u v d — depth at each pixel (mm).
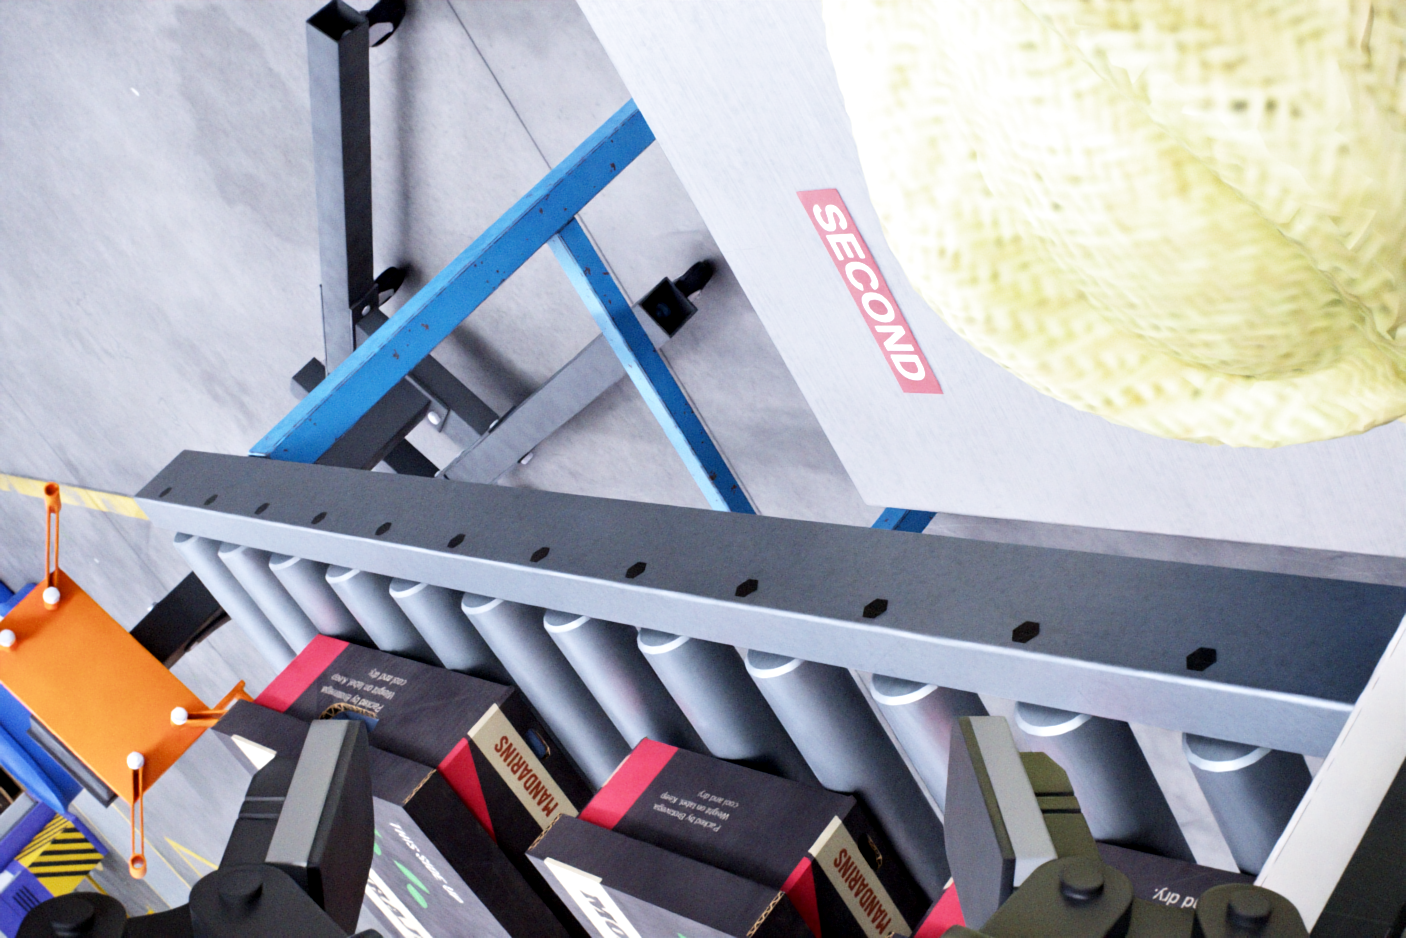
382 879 1413
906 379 713
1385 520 591
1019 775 220
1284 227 319
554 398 2393
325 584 1457
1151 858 847
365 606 1380
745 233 714
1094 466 675
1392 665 565
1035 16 338
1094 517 697
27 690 2252
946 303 390
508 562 1153
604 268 1780
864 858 1069
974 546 912
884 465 767
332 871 208
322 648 1463
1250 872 807
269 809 218
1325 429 387
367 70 2214
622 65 688
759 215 700
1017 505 725
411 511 1290
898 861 1065
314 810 211
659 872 1046
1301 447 594
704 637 1035
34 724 2456
